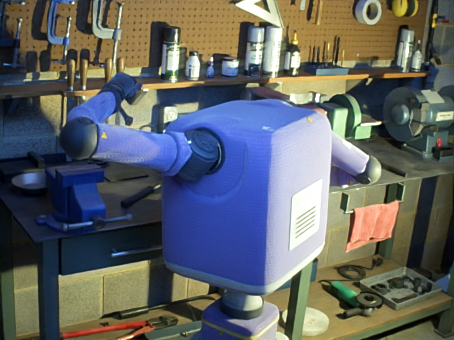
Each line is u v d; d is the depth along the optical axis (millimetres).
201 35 2740
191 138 1734
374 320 3067
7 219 2483
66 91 2384
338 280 3396
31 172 2401
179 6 2647
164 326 2858
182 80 2690
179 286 3114
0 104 2424
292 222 1871
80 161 2638
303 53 3039
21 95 2334
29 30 2366
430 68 3549
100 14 2430
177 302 3034
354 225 2666
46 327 2137
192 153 1714
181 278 3106
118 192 2375
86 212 1932
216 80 2740
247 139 1757
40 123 2526
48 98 2511
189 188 1877
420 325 3475
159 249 2275
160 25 2631
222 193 1825
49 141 2567
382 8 3205
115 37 2484
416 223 3886
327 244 3542
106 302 2931
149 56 2648
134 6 2548
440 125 3054
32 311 2752
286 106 2045
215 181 1828
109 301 2938
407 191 3753
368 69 3286
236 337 2052
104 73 2600
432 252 4060
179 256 1937
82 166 2032
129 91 1971
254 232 1793
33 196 2274
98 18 2433
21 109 2469
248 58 2828
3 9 2254
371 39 3228
